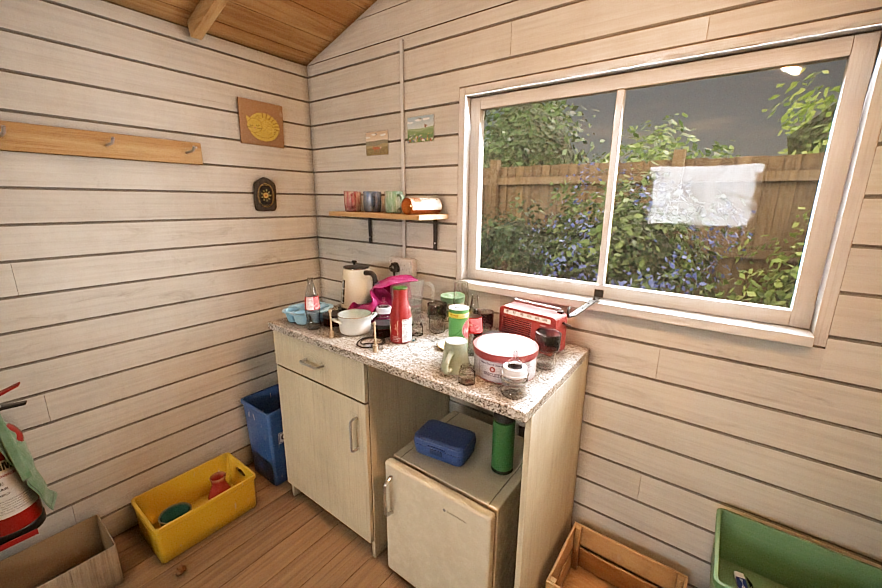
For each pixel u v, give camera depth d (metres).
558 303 1.404
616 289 1.341
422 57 1.591
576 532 1.472
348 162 1.963
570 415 1.308
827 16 0.912
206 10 1.450
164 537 1.497
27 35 1.239
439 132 1.608
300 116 2.030
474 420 1.641
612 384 1.370
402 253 1.855
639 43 1.141
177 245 1.659
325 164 2.070
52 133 1.296
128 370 1.583
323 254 2.222
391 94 1.721
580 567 1.515
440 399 1.772
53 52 1.287
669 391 1.264
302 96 2.023
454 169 1.597
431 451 1.380
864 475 1.021
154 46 1.499
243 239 1.883
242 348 1.958
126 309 1.548
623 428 1.376
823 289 1.006
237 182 1.822
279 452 1.906
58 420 1.432
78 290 1.423
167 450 1.745
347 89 1.875
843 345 0.998
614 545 1.410
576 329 1.416
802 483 1.100
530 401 1.018
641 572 1.368
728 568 1.157
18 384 1.258
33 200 1.299
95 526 1.540
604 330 1.353
